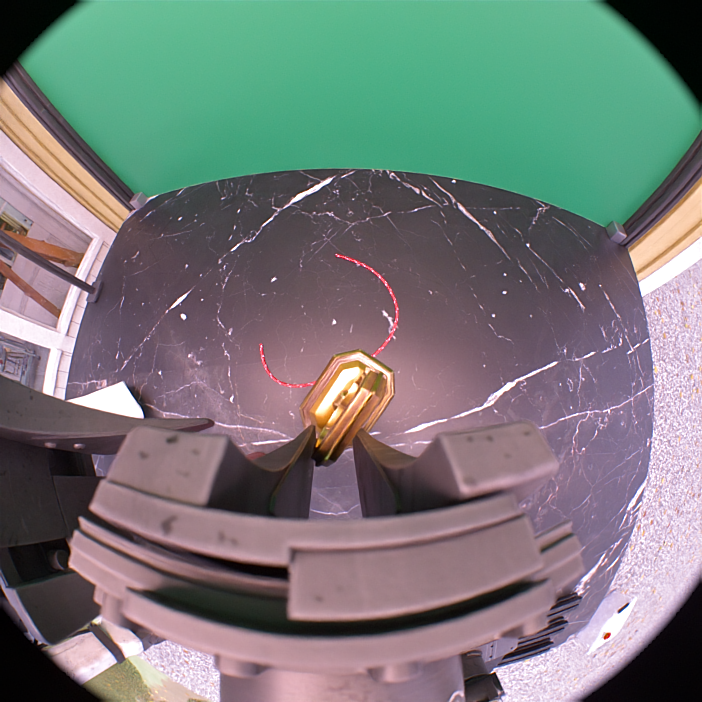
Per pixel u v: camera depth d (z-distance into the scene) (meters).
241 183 0.484
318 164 0.451
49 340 0.745
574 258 0.345
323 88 0.277
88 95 0.161
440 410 0.316
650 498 0.630
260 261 0.412
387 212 0.409
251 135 0.379
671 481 0.580
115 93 0.195
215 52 0.188
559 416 0.285
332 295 0.378
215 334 0.386
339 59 0.221
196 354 0.382
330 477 0.310
